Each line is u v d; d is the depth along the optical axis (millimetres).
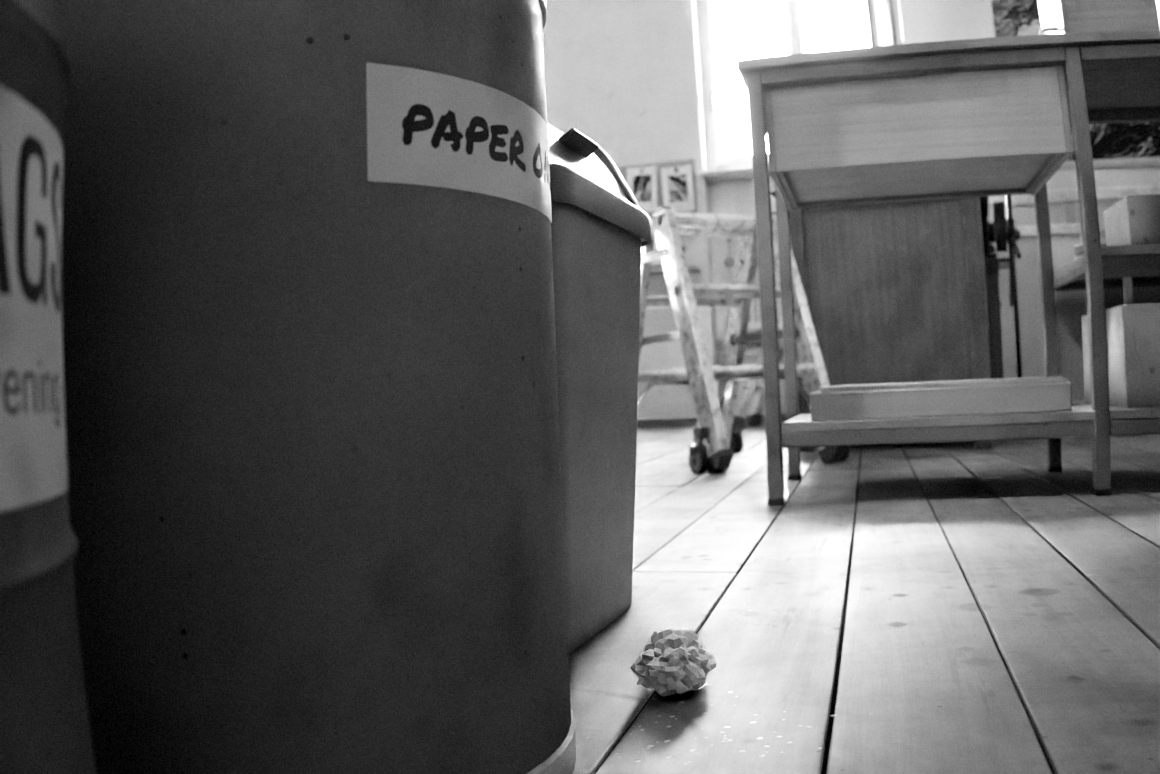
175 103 437
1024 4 5116
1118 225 1746
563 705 564
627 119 5913
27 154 244
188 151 437
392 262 461
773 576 1159
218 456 436
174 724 439
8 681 220
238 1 437
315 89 445
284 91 441
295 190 442
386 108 460
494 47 511
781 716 654
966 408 1765
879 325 3141
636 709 692
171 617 438
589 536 894
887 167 1926
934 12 5296
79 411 457
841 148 1825
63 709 253
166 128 438
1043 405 1718
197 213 436
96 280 450
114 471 446
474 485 488
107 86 448
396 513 459
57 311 278
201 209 436
